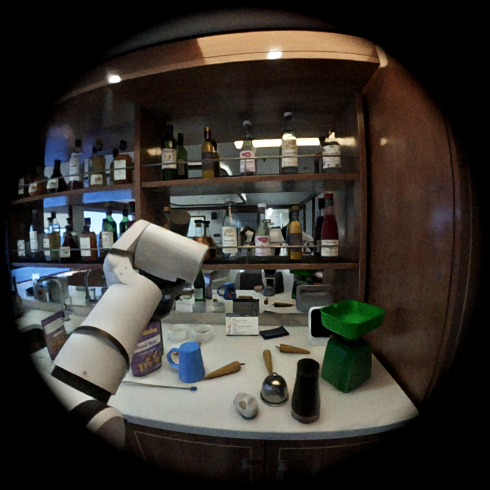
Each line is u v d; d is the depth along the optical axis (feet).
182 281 1.238
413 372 1.769
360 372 1.947
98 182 3.223
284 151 2.942
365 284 2.939
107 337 0.635
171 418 1.643
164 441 1.708
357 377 1.931
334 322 1.909
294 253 3.066
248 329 3.149
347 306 2.316
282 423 1.595
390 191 2.258
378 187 2.521
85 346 0.595
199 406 1.797
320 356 2.544
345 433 1.470
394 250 2.220
